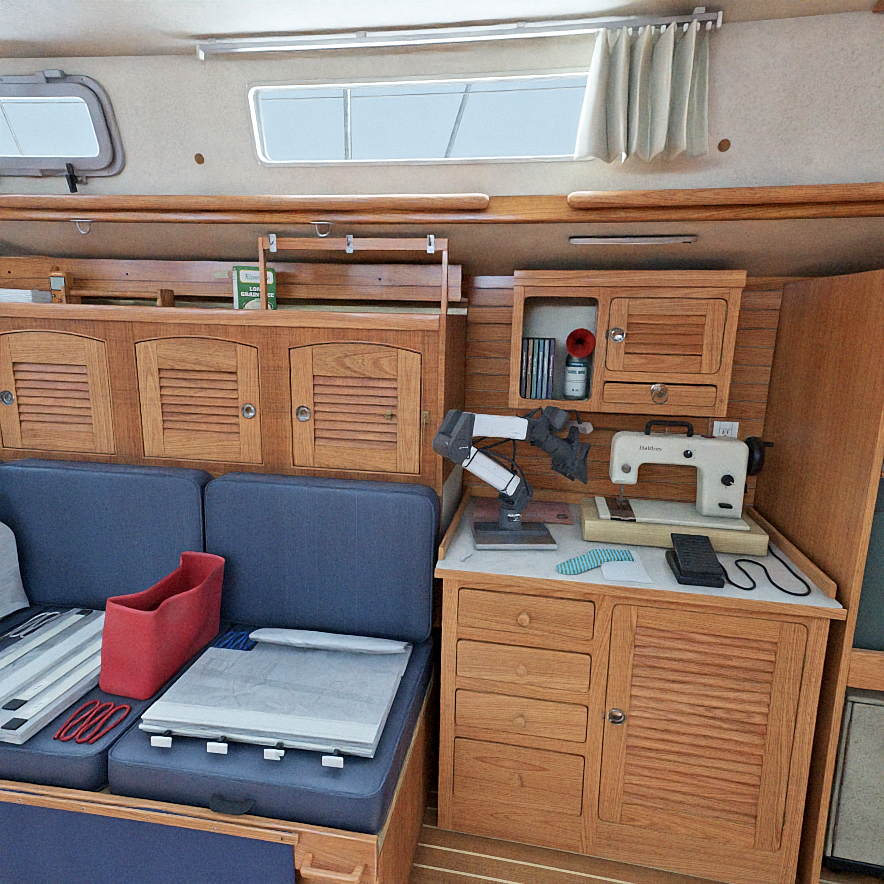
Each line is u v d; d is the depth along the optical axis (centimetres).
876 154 123.1
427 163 137.3
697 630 137.9
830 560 139.8
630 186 132.7
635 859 152.0
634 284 161.4
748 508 186.6
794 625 133.9
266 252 177.9
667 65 112.5
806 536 152.3
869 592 133.1
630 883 147.2
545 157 132.6
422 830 159.7
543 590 142.5
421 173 138.9
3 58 144.2
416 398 159.3
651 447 161.9
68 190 155.8
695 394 165.9
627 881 147.7
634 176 131.7
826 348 147.5
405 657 155.7
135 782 121.1
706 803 146.3
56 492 173.1
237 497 163.7
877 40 115.5
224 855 117.4
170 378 171.8
